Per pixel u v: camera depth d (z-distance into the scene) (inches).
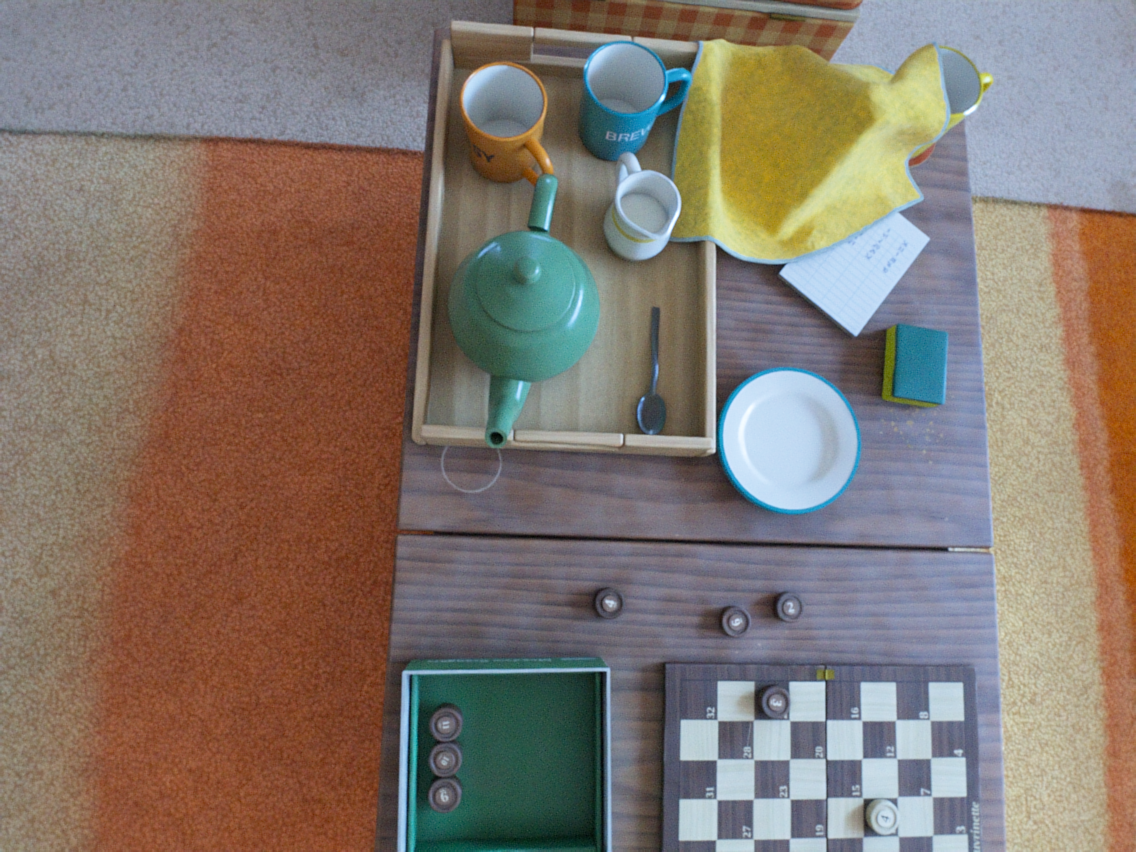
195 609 42.40
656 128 30.50
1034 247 51.57
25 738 40.38
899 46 53.62
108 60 47.70
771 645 27.71
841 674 27.39
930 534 29.02
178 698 41.53
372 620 43.22
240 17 49.08
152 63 47.95
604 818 24.80
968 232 31.41
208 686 41.81
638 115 26.52
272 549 43.35
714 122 29.12
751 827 26.18
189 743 41.17
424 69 49.69
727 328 29.63
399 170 48.01
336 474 44.47
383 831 25.38
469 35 28.03
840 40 40.16
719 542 29.32
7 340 43.89
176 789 40.74
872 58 53.21
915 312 30.55
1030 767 45.46
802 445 28.69
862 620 28.20
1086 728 46.24
